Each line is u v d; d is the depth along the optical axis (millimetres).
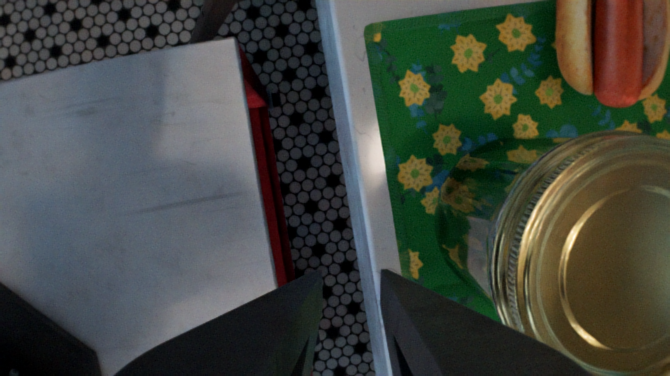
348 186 374
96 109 403
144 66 402
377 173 267
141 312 419
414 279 273
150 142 408
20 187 405
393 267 272
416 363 103
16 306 404
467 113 266
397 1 260
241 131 411
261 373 85
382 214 270
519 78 266
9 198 405
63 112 401
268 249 420
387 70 262
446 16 261
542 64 266
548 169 167
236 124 410
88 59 1137
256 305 115
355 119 264
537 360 86
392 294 126
